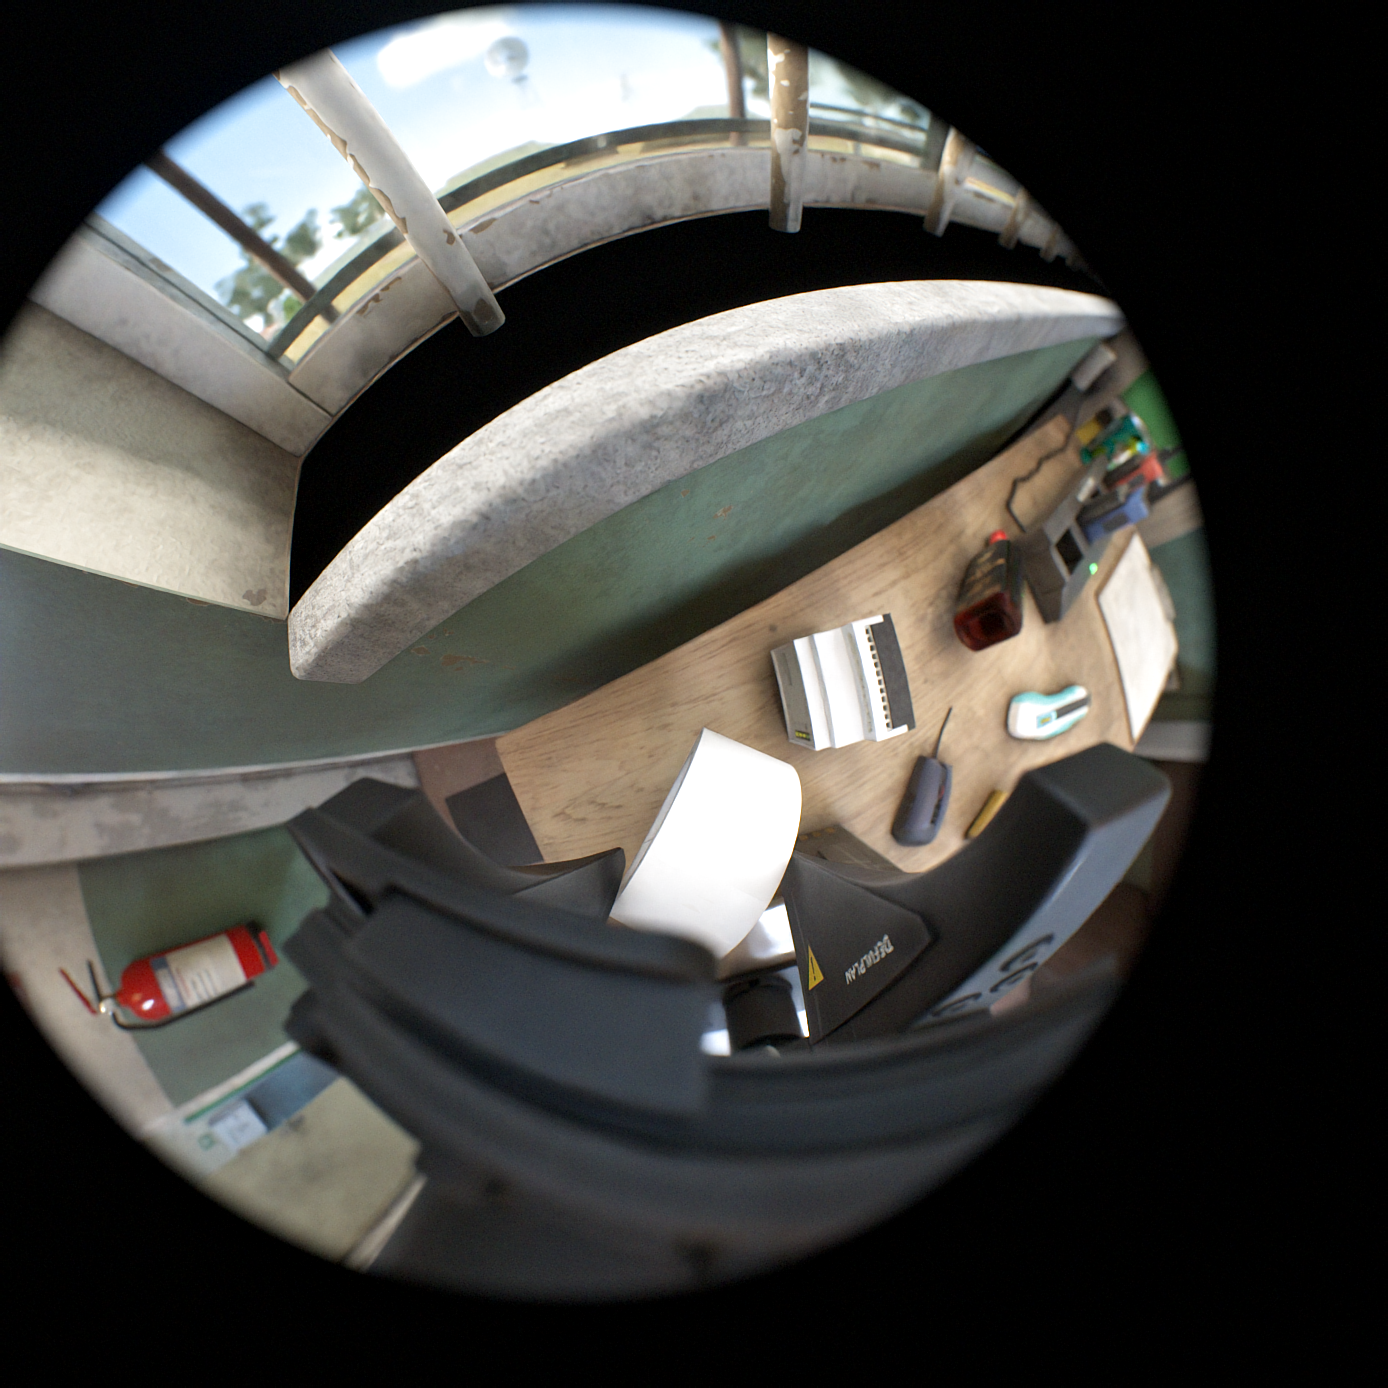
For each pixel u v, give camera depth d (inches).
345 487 3.11
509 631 6.94
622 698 10.08
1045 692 4.03
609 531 4.93
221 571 2.42
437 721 11.67
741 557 9.00
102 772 2.39
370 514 2.75
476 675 8.70
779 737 8.27
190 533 2.04
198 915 12.69
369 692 6.44
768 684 8.62
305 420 3.64
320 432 4.03
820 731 5.83
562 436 2.08
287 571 3.37
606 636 10.80
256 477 3.18
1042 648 4.25
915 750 6.47
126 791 10.38
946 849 5.22
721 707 9.02
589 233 2.50
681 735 9.30
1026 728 4.06
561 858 9.90
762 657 8.79
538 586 5.66
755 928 6.98
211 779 19.10
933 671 6.53
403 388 3.17
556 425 2.12
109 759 2.38
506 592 5.36
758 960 6.64
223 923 14.53
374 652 3.39
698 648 9.51
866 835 6.65
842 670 5.61
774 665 7.93
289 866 25.42
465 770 46.43
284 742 6.55
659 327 1.98
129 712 2.22
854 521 10.84
